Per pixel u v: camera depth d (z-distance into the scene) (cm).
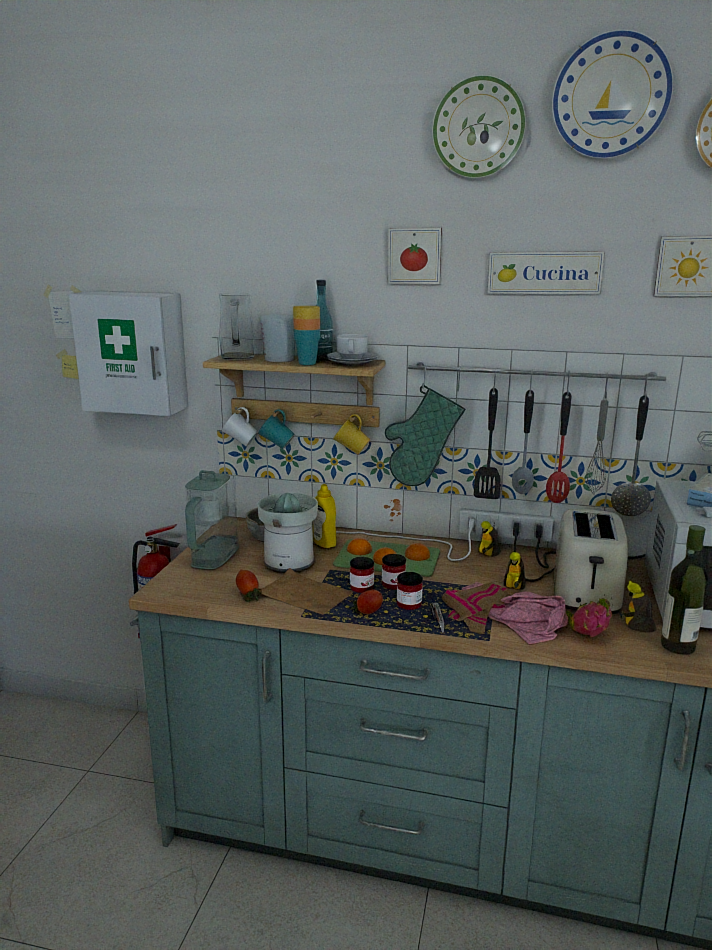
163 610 191.0
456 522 229.3
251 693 195.9
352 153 203.7
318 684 189.2
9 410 256.9
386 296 213.6
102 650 280.9
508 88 187.9
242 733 200.9
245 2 198.5
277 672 191.0
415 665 180.5
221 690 198.0
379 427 225.6
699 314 195.7
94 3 207.9
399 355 217.1
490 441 213.0
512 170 195.6
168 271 227.1
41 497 265.3
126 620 273.7
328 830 204.3
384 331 217.0
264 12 198.1
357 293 215.4
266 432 224.2
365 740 191.8
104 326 223.0
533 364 208.8
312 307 209.6
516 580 198.0
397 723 187.8
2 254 238.8
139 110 214.0
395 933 196.6
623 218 192.9
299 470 236.4
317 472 235.1
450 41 189.8
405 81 195.1
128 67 211.0
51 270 236.4
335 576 205.6
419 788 191.8
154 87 211.0
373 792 195.8
